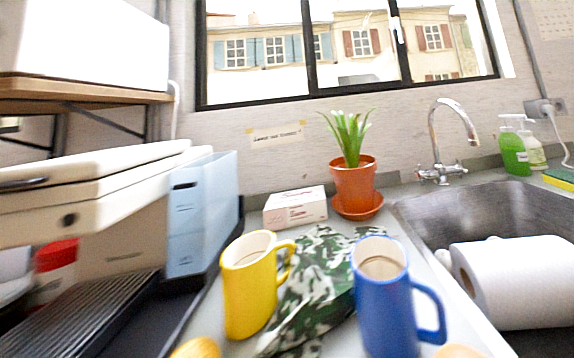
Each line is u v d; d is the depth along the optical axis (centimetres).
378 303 20.6
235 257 30.4
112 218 24.8
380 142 68.8
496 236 50.9
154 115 61.5
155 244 33.8
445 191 55.8
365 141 68.3
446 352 15.9
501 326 32.0
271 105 67.1
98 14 43.4
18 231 22.1
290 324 22.5
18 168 23.5
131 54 50.5
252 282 25.5
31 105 42.3
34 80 31.1
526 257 36.2
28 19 32.5
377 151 68.1
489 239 50.3
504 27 83.4
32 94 33.2
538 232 52.3
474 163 67.8
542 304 31.9
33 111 50.2
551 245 37.7
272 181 62.8
